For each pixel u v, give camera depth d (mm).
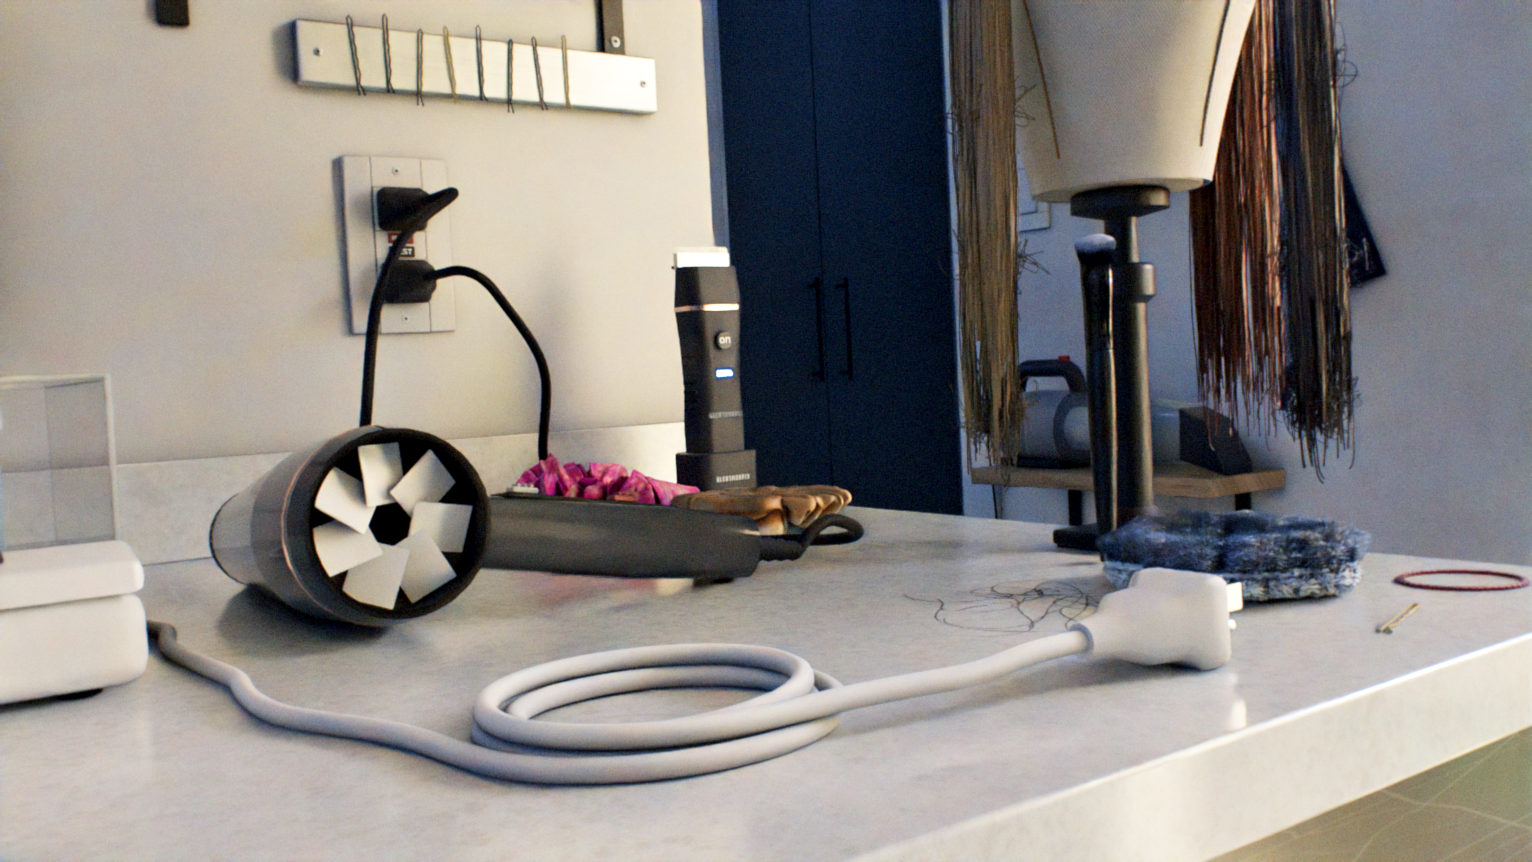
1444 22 1424
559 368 931
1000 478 1812
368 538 493
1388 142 1484
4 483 719
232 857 272
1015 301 583
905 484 3515
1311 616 456
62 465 749
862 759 317
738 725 317
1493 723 399
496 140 902
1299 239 553
